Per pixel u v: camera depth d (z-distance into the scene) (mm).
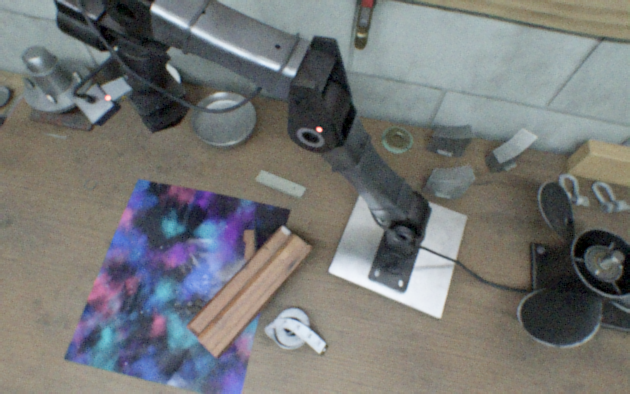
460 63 785
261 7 762
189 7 451
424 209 689
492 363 733
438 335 750
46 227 808
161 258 790
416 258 786
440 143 886
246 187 865
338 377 713
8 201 829
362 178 593
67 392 684
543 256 808
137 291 762
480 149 931
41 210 824
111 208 832
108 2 450
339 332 745
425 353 736
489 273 805
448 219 835
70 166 870
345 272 778
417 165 906
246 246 763
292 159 900
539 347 748
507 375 725
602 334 762
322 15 751
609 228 859
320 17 756
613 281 673
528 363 735
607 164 851
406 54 792
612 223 864
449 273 786
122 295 757
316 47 487
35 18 903
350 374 716
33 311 738
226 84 978
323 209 850
